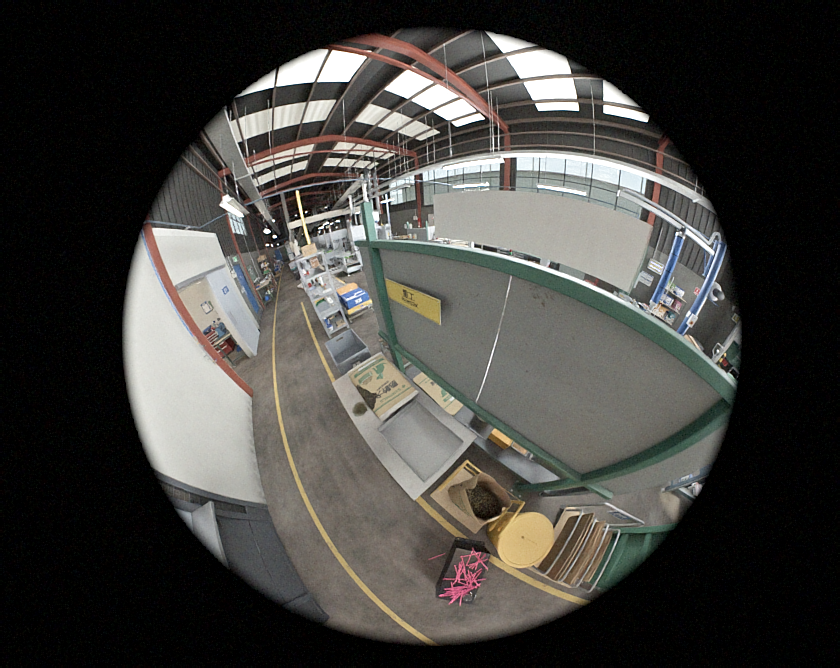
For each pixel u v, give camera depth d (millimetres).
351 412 1152
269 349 2789
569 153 1545
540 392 541
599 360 327
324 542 647
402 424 1086
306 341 2947
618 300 221
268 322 3758
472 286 559
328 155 4369
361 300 3177
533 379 543
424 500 1104
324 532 731
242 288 2956
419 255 668
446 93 1644
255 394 1880
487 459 1377
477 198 371
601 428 369
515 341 535
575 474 500
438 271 639
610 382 313
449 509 973
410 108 2307
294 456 1296
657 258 1849
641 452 229
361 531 820
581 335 348
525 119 2070
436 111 2490
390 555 665
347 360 1521
